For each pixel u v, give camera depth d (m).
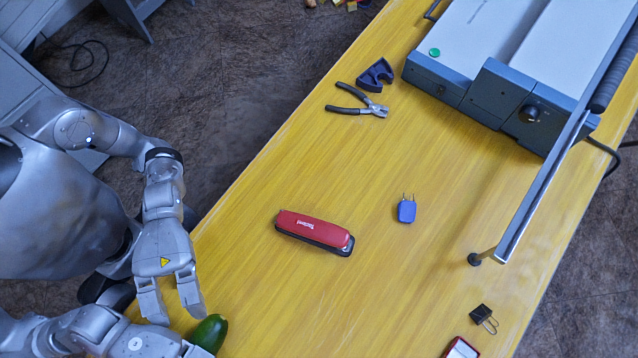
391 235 0.687
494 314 0.629
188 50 2.011
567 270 1.508
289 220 0.668
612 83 0.612
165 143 0.742
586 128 0.609
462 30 0.766
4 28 1.245
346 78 0.818
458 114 0.773
